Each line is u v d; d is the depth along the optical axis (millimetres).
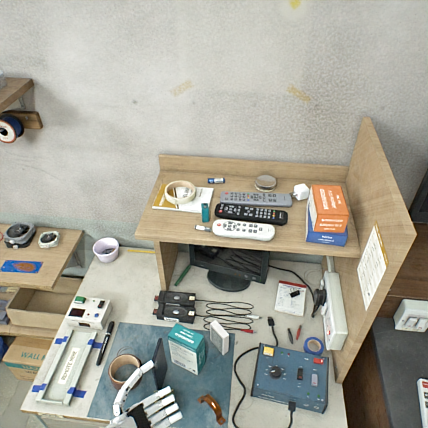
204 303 1199
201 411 952
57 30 903
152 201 1008
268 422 935
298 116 977
